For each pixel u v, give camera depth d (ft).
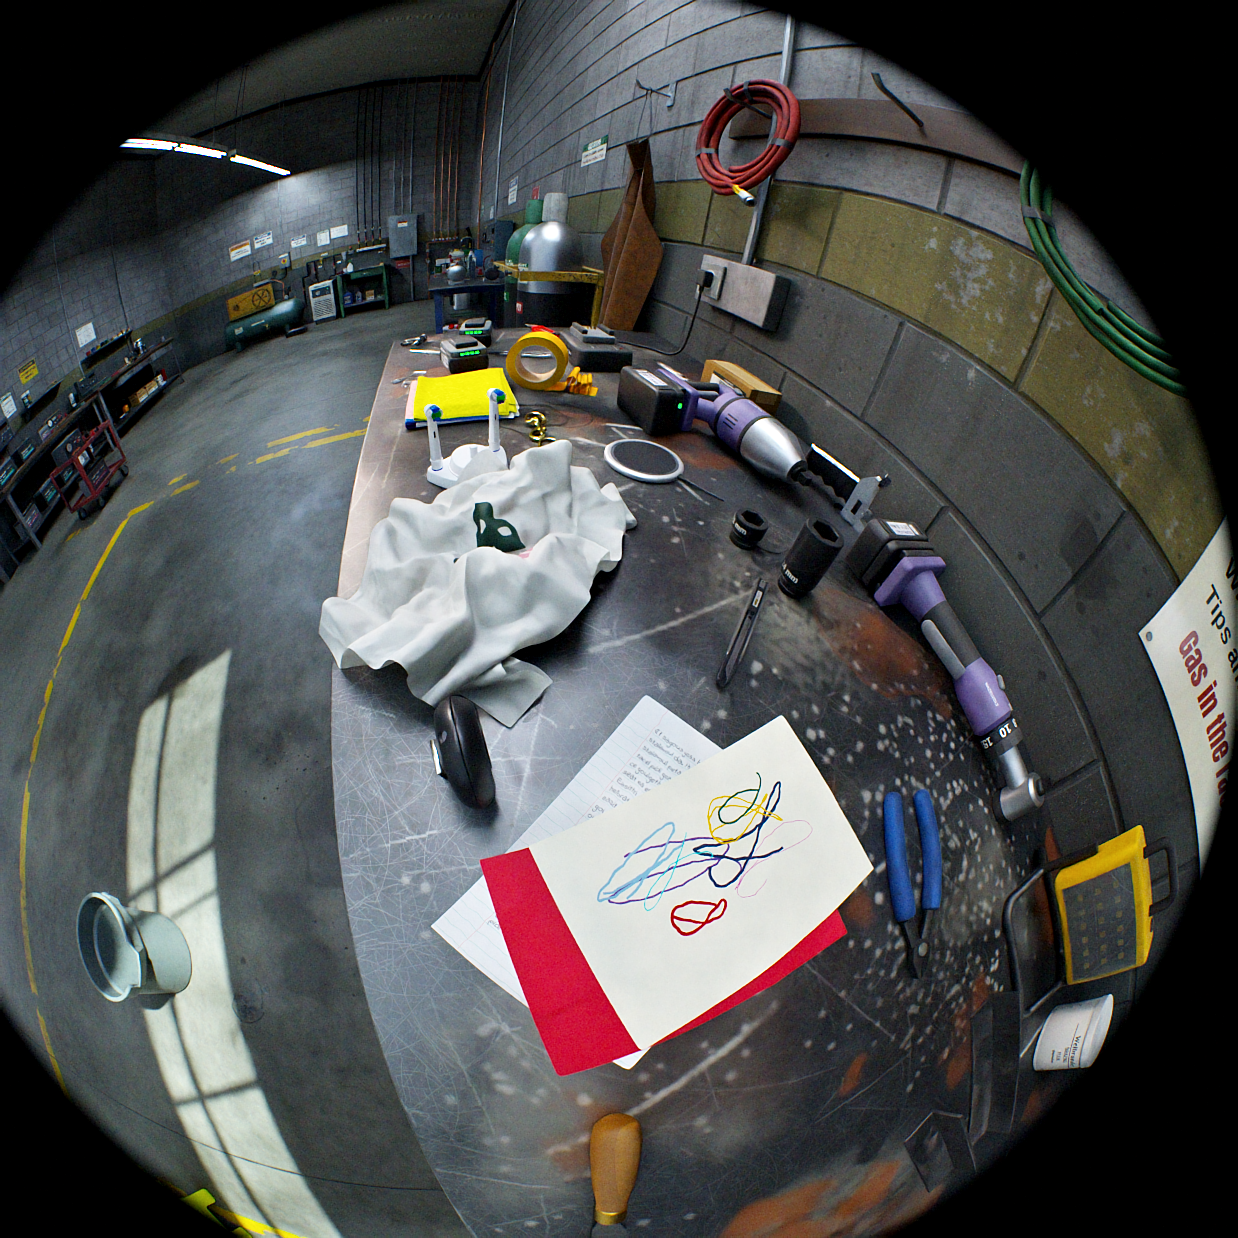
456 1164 0.327
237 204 7.289
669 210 2.127
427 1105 0.416
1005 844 0.733
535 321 4.095
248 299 12.038
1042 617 0.865
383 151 8.476
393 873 0.698
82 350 4.979
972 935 0.585
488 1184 0.299
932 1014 0.474
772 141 0.779
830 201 0.944
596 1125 0.393
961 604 1.274
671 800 0.827
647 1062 0.511
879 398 1.395
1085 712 0.661
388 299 16.844
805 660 1.076
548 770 0.855
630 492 1.431
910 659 1.126
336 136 6.420
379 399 1.840
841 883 0.721
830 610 1.204
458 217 13.689
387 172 9.803
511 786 0.829
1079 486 0.557
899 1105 0.318
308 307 15.251
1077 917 0.331
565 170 3.358
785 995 0.584
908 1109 0.297
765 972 0.613
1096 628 0.598
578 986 0.602
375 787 0.792
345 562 1.139
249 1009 2.016
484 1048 0.515
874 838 0.786
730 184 1.207
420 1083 0.446
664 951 0.647
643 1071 0.499
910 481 1.401
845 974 0.595
